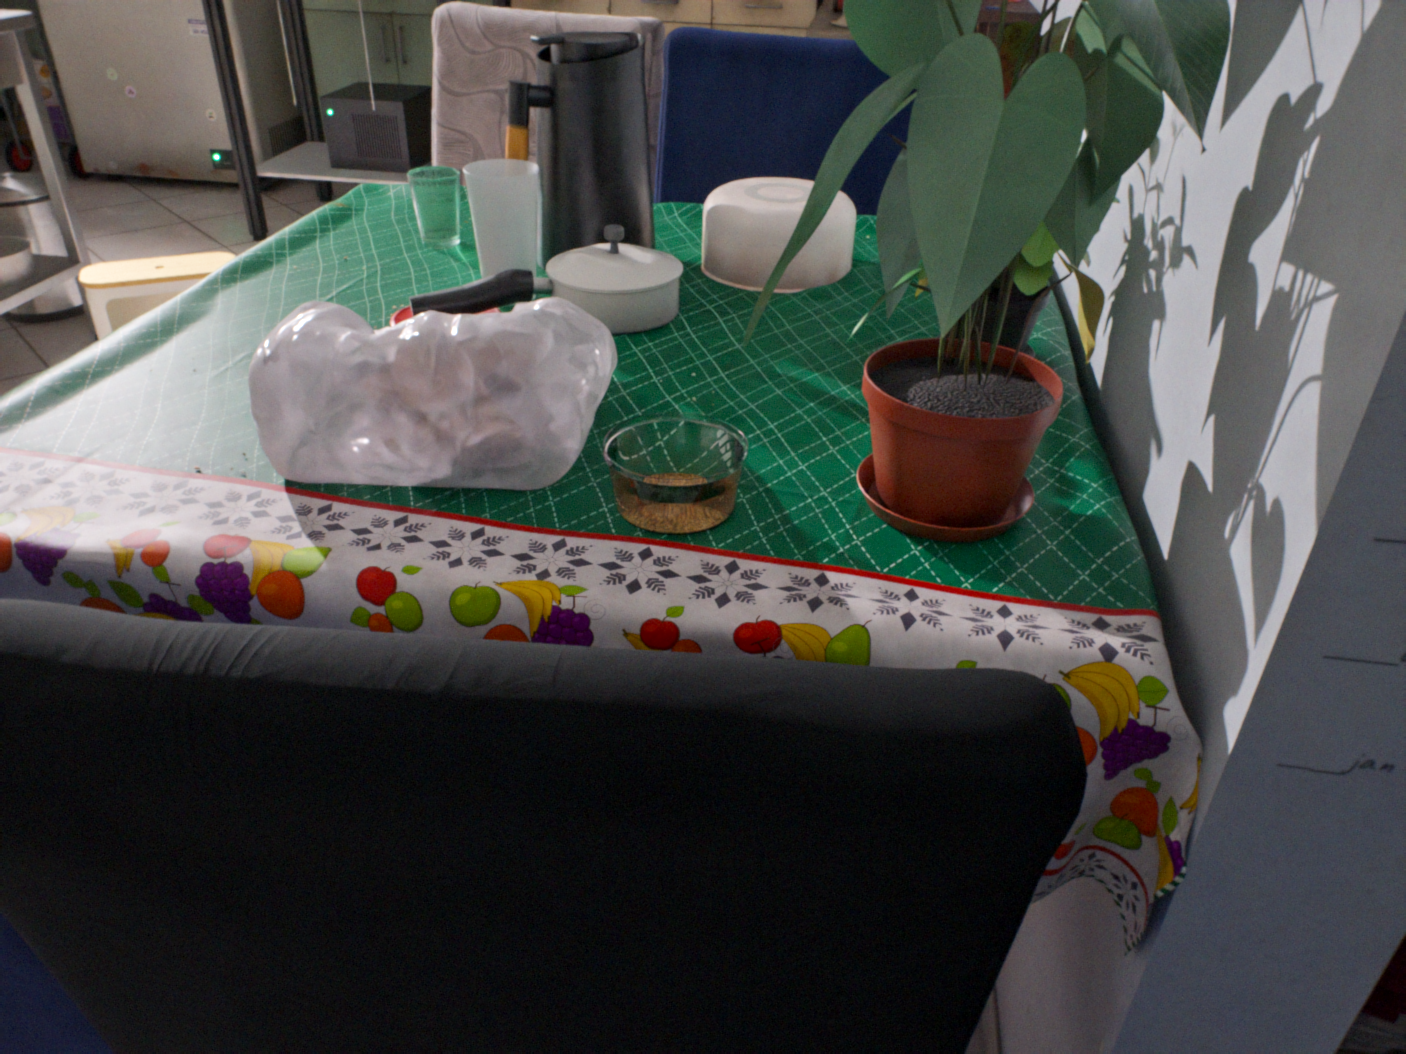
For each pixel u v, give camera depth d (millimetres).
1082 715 696
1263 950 739
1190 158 864
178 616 790
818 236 1267
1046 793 354
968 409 792
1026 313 1038
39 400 984
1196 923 736
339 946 441
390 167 3820
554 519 840
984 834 364
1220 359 744
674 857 388
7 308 2692
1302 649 607
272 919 431
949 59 648
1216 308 764
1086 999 907
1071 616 748
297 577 757
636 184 1278
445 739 368
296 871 410
